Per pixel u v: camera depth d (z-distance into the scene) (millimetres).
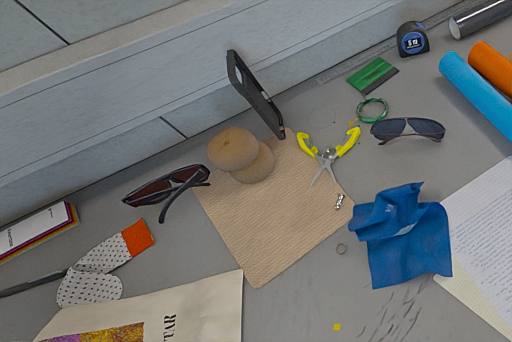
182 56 557
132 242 602
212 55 580
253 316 532
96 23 517
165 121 670
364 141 677
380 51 796
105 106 548
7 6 456
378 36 805
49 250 608
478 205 595
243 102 728
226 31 567
